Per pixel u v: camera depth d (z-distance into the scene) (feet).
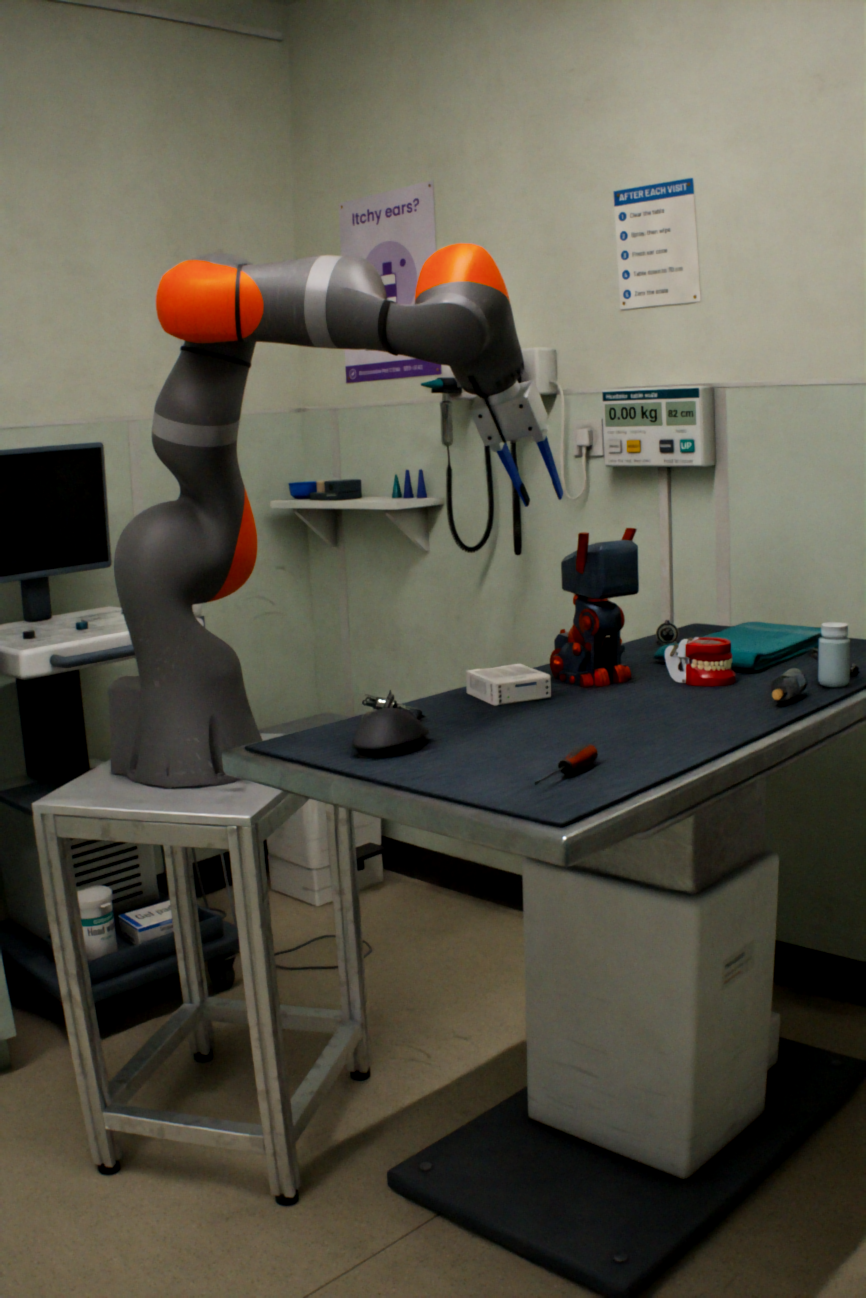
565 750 5.059
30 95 8.696
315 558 11.287
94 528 8.762
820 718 5.425
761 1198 5.866
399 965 9.141
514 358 5.434
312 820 10.209
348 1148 6.620
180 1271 5.452
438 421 9.944
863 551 7.528
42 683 8.455
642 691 6.087
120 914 8.625
